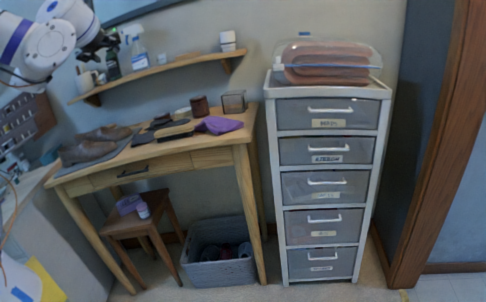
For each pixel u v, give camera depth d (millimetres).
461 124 662
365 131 748
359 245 1155
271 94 638
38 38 151
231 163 824
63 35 185
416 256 1150
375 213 1489
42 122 727
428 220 983
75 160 727
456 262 1339
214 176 1255
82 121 874
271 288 1358
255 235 1091
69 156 710
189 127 728
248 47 783
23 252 754
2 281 290
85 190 802
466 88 566
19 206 679
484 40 432
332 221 995
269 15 682
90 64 670
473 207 1046
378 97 653
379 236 1448
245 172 853
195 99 810
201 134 765
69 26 181
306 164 841
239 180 876
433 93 687
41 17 163
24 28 121
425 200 906
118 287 1384
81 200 1091
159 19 612
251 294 1338
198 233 1435
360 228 1100
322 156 812
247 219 1020
